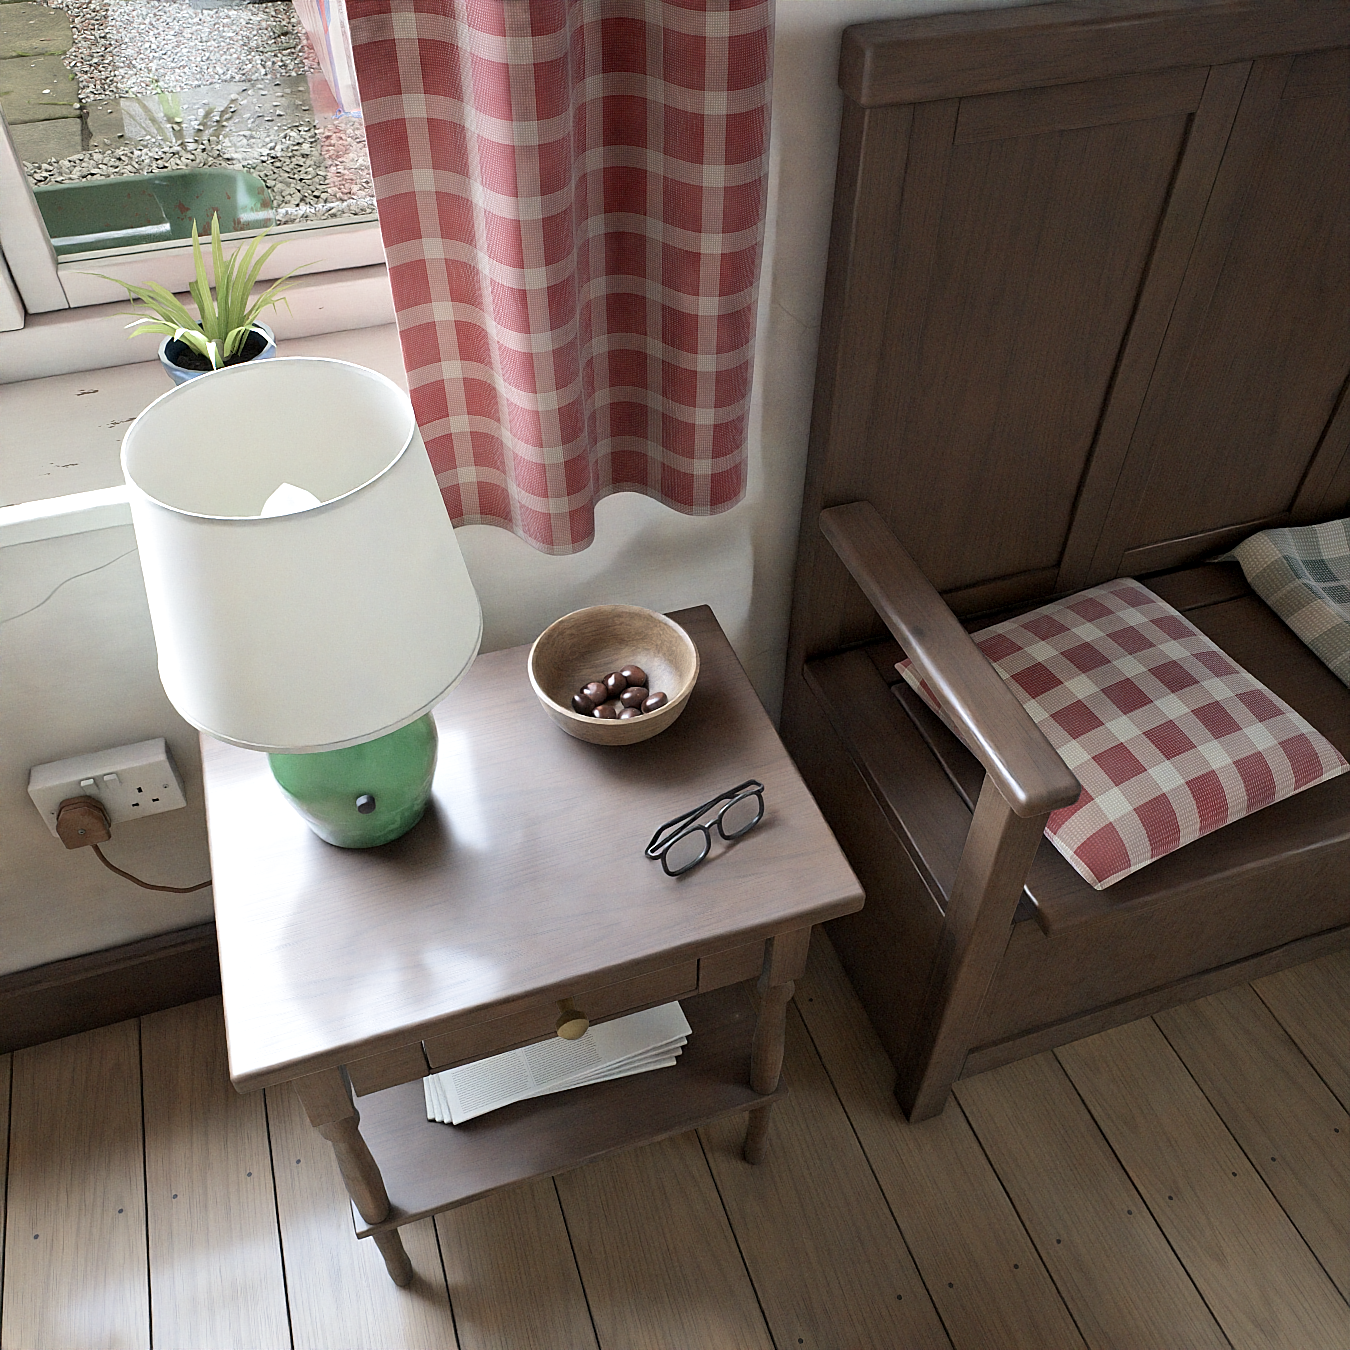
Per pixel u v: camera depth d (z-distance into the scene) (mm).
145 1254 1466
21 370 1303
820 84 1120
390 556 870
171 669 925
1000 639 1463
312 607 852
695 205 1057
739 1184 1531
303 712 901
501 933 1067
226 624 856
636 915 1081
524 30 895
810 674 1558
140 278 1303
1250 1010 1711
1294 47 1177
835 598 1510
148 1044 1659
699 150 1023
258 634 858
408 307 1096
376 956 1050
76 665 1282
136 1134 1571
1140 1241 1487
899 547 1341
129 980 1629
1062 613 1493
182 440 946
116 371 1322
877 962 1559
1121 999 1586
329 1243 1477
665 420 1229
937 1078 1507
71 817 1333
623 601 1477
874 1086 1626
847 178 1151
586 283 1128
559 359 1091
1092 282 1326
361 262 1371
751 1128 1483
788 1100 1610
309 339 1373
